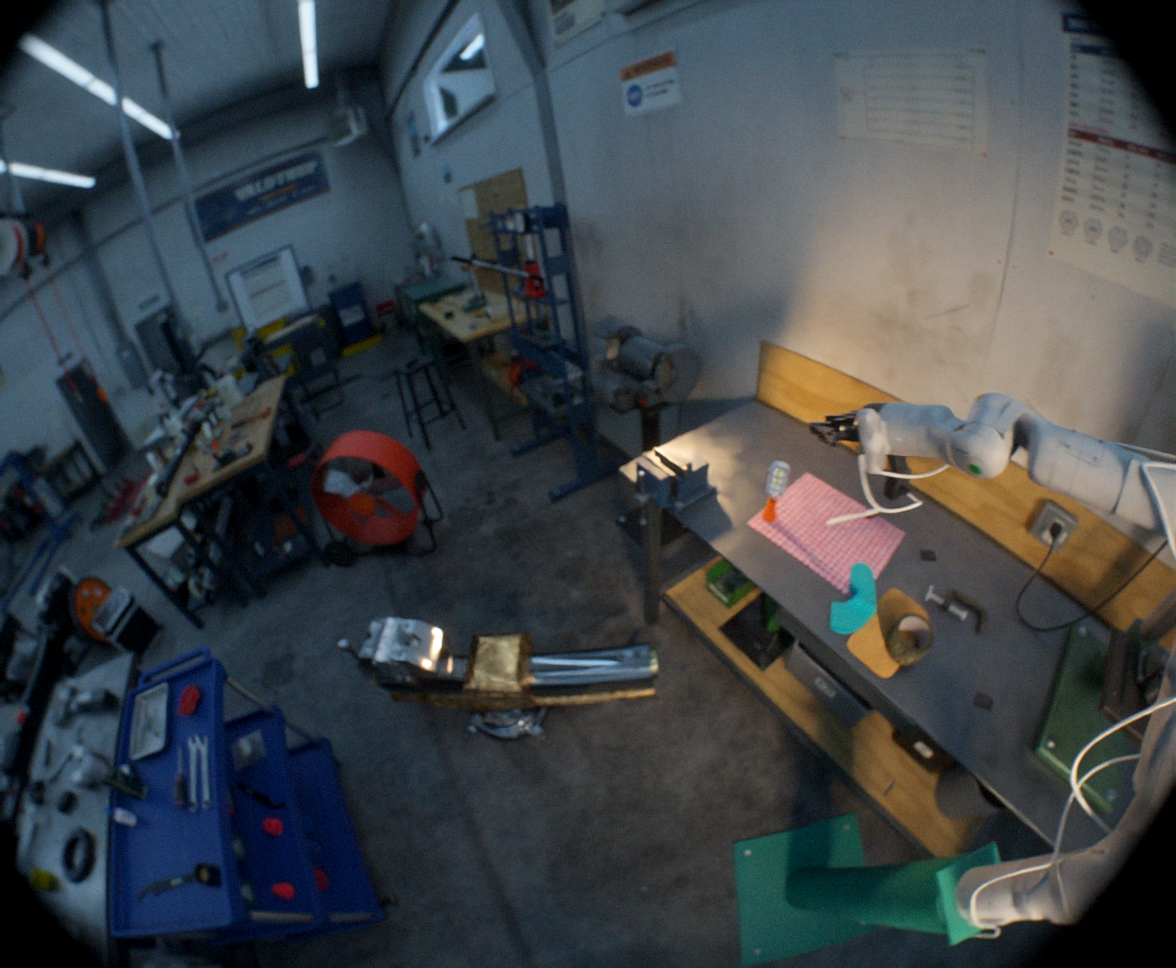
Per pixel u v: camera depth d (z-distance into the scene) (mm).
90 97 1307
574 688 1296
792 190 1003
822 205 944
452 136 2975
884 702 690
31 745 748
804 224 1034
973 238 598
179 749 651
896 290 868
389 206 5701
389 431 3670
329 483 2192
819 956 540
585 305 2431
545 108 1782
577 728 1470
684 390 1652
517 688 1239
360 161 5063
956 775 674
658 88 1174
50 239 2560
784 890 773
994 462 296
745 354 1526
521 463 2973
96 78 993
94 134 1836
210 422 2287
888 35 468
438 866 1011
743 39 791
